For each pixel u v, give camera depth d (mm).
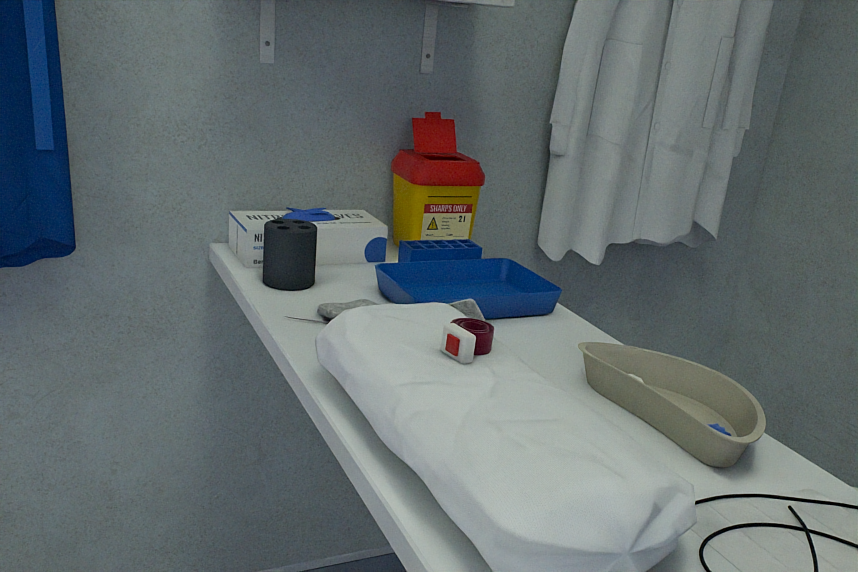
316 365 1018
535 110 1632
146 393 1498
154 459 1545
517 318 1240
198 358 1516
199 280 1471
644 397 950
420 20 1483
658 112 1669
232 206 1453
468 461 691
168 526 1600
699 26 1613
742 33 1682
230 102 1397
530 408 768
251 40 1380
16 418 1424
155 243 1421
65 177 1280
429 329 926
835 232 1757
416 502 760
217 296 1493
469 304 1028
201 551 1645
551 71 1619
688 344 1999
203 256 1460
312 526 1732
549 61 1611
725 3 1618
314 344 1078
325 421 904
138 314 1448
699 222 1816
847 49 1719
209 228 1449
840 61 1733
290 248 1239
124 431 1505
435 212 1446
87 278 1396
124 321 1442
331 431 887
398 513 742
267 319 1144
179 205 1416
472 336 838
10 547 1492
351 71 1461
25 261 1320
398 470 808
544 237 1676
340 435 865
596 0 1520
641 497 657
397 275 1311
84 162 1338
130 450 1521
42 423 1443
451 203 1452
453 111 1563
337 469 1712
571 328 1221
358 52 1456
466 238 1488
